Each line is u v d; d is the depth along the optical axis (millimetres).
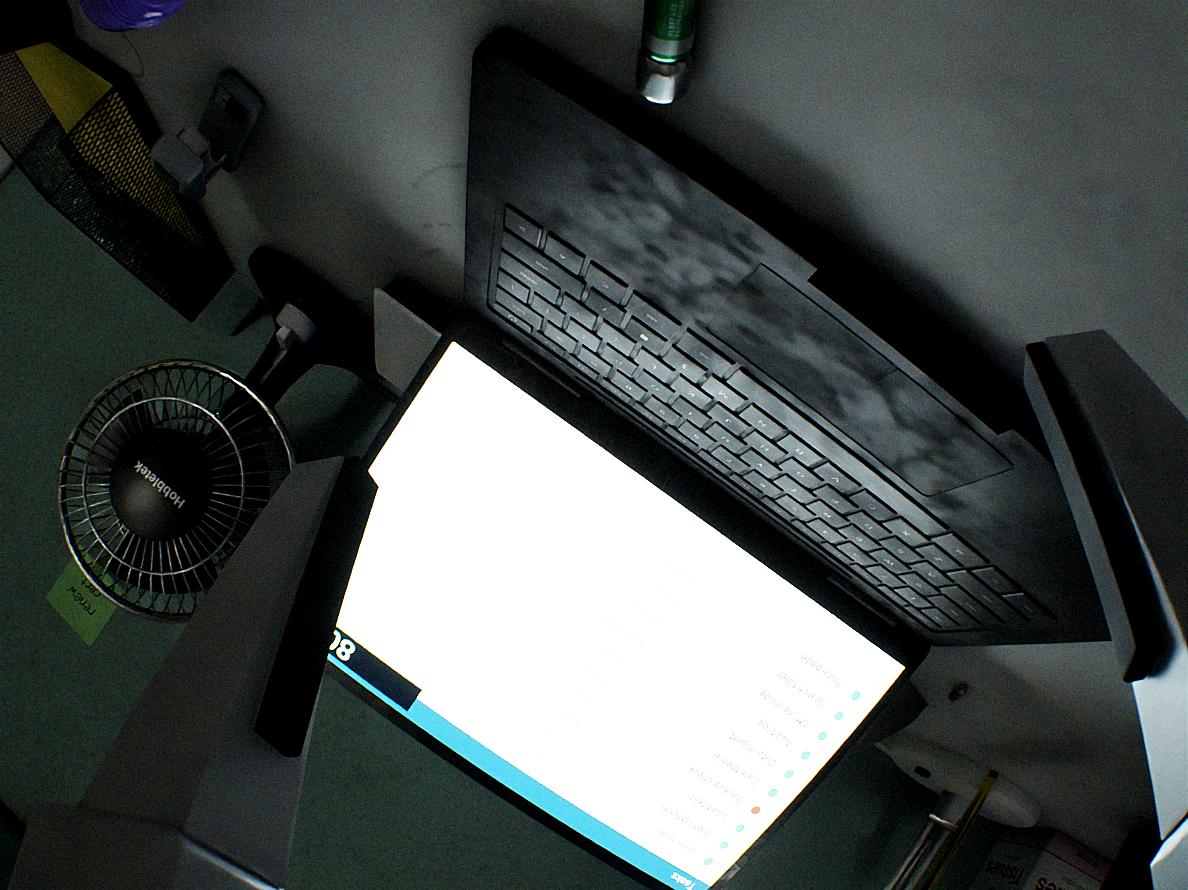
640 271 277
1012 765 567
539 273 331
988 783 611
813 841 815
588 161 238
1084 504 56
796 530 398
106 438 563
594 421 415
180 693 65
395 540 429
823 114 181
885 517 321
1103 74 121
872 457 286
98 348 807
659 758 432
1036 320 191
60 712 723
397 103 297
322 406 834
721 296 259
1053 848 657
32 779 701
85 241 828
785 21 162
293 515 80
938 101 155
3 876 645
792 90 180
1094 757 433
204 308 835
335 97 321
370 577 433
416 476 425
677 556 419
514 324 398
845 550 379
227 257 738
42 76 561
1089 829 592
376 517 429
